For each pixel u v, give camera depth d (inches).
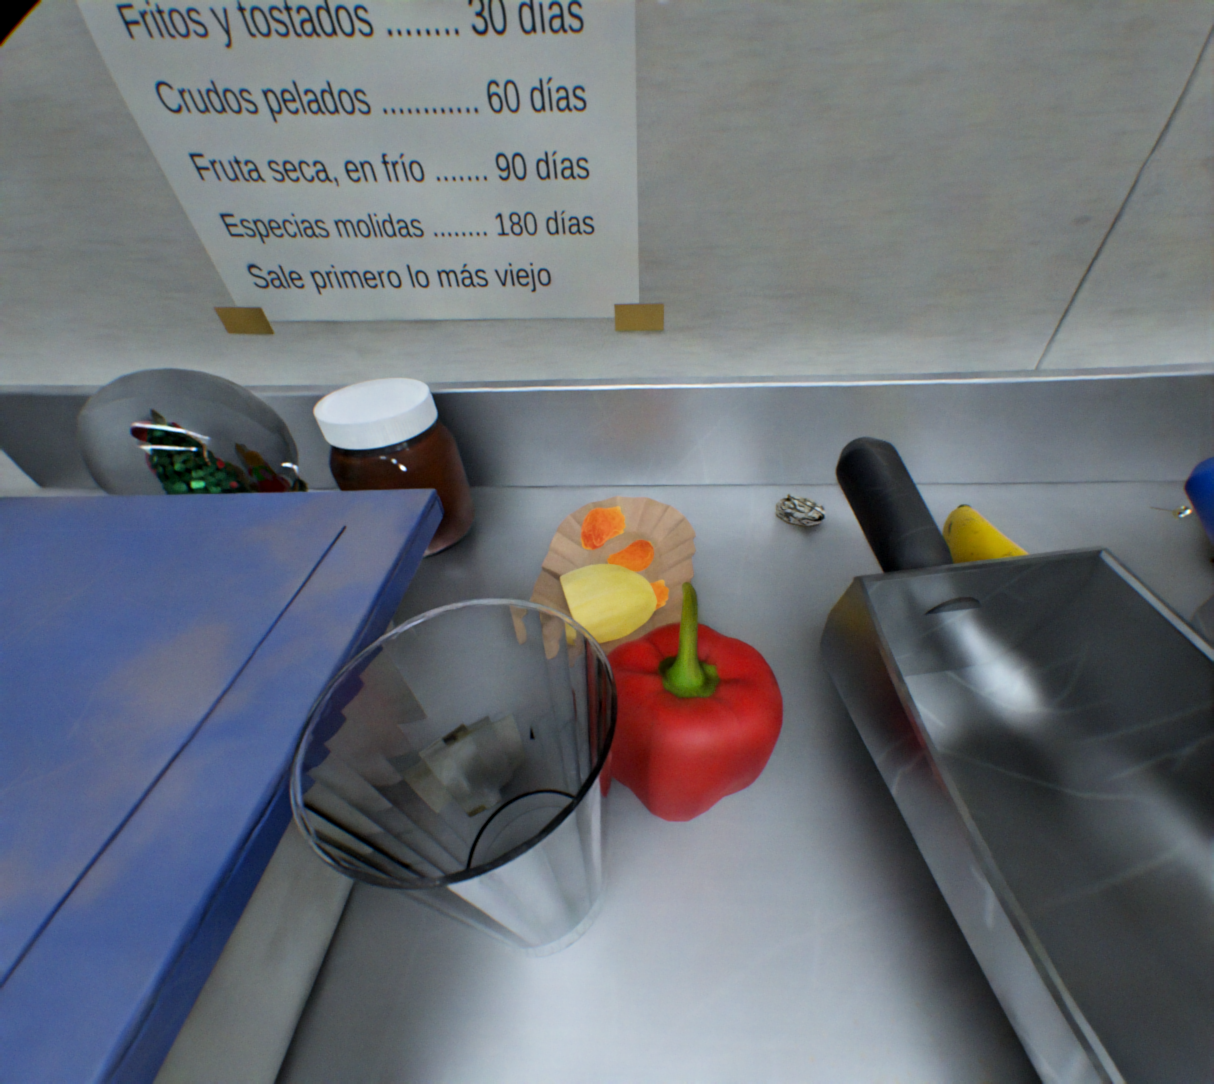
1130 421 14.82
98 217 13.31
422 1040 6.90
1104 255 12.83
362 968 7.51
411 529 8.22
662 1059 6.66
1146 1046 6.64
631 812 9.05
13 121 12.07
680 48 10.66
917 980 7.17
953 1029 6.80
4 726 5.63
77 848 4.63
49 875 4.47
